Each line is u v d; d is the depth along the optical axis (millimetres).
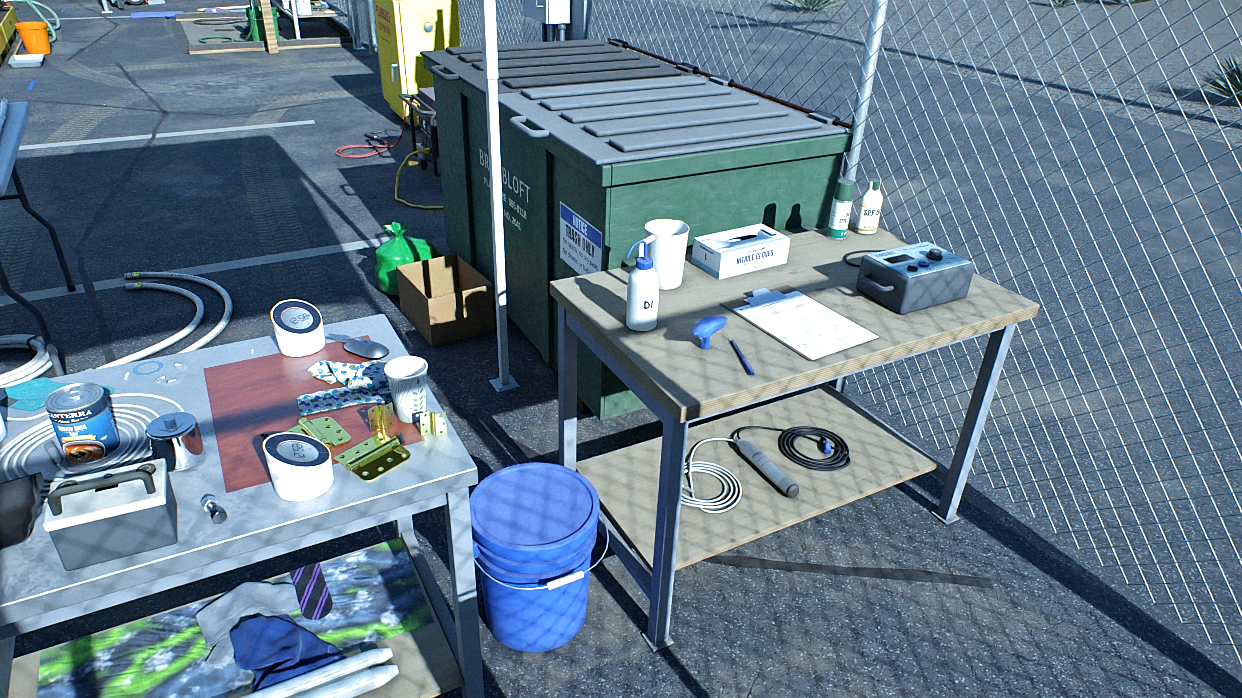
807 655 2035
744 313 1982
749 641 2066
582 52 3564
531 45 3636
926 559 2342
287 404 1583
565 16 4165
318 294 3658
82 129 5745
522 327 3236
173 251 4005
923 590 2238
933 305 2051
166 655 1766
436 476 1412
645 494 2288
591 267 2530
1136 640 2113
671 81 3086
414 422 1547
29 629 1215
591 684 1939
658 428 2856
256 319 3436
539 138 2600
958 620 2150
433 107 4768
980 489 2627
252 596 1879
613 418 2899
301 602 1900
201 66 7655
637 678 1958
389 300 3631
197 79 7191
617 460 2417
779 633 2091
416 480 1401
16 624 1202
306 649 1781
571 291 2063
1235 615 2200
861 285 2104
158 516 1212
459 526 1521
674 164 2363
